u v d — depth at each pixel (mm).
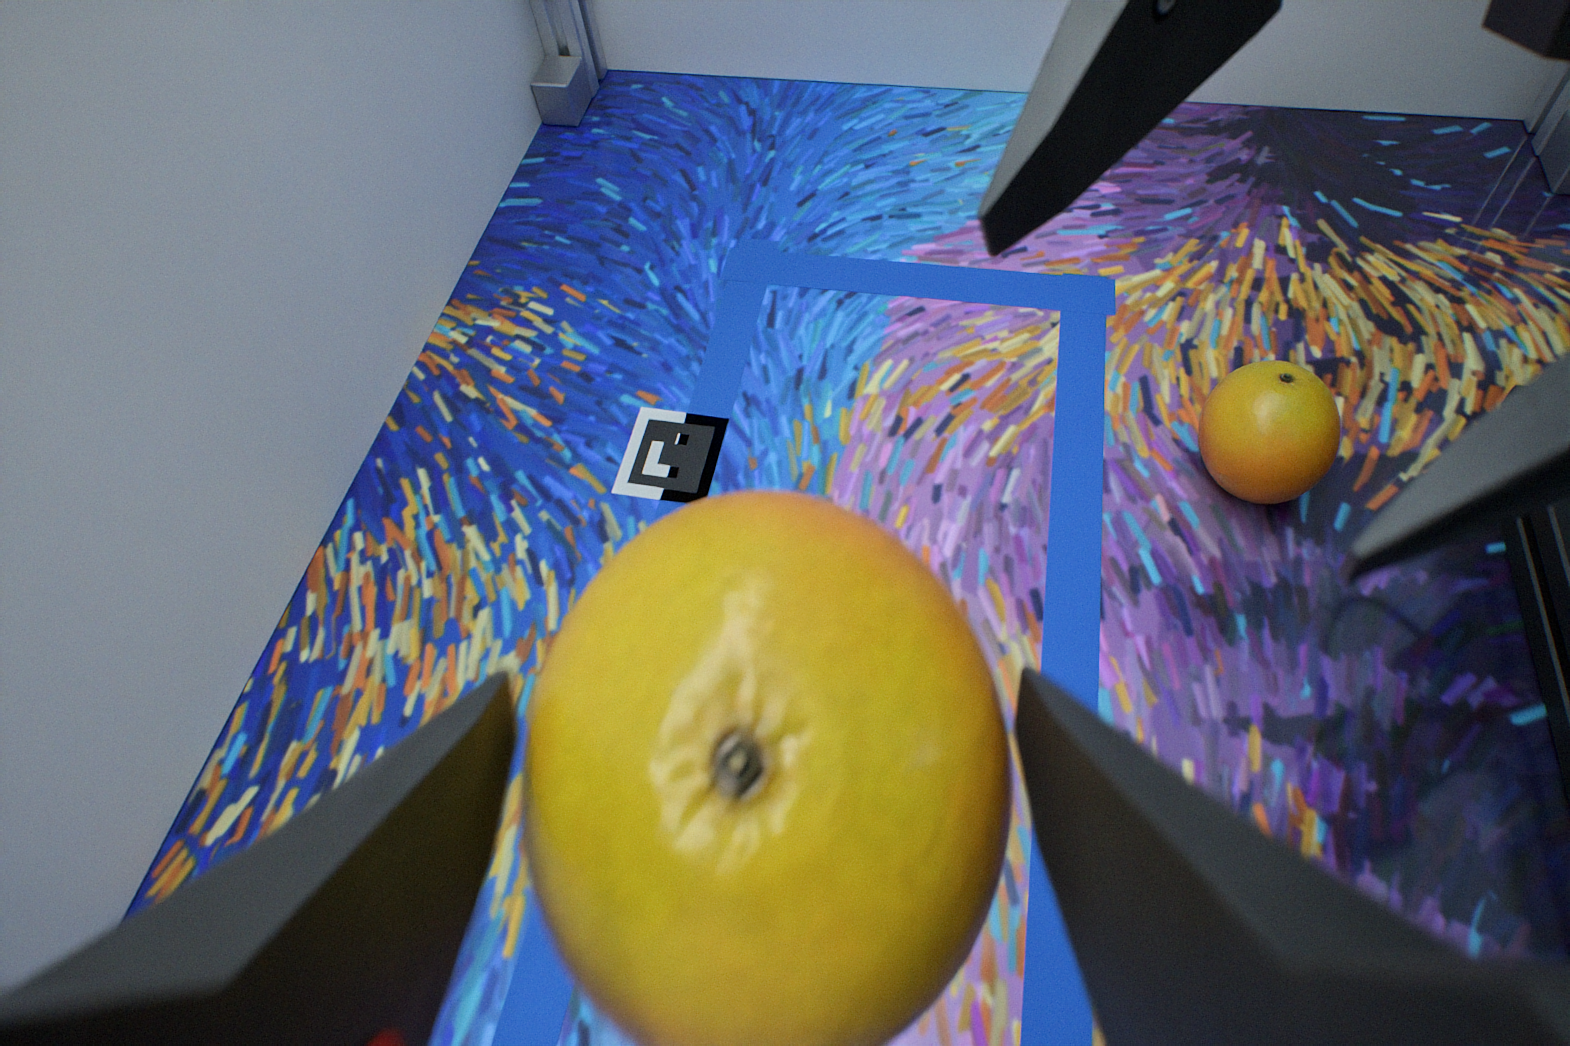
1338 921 75
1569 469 110
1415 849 430
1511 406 97
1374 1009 62
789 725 102
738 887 99
